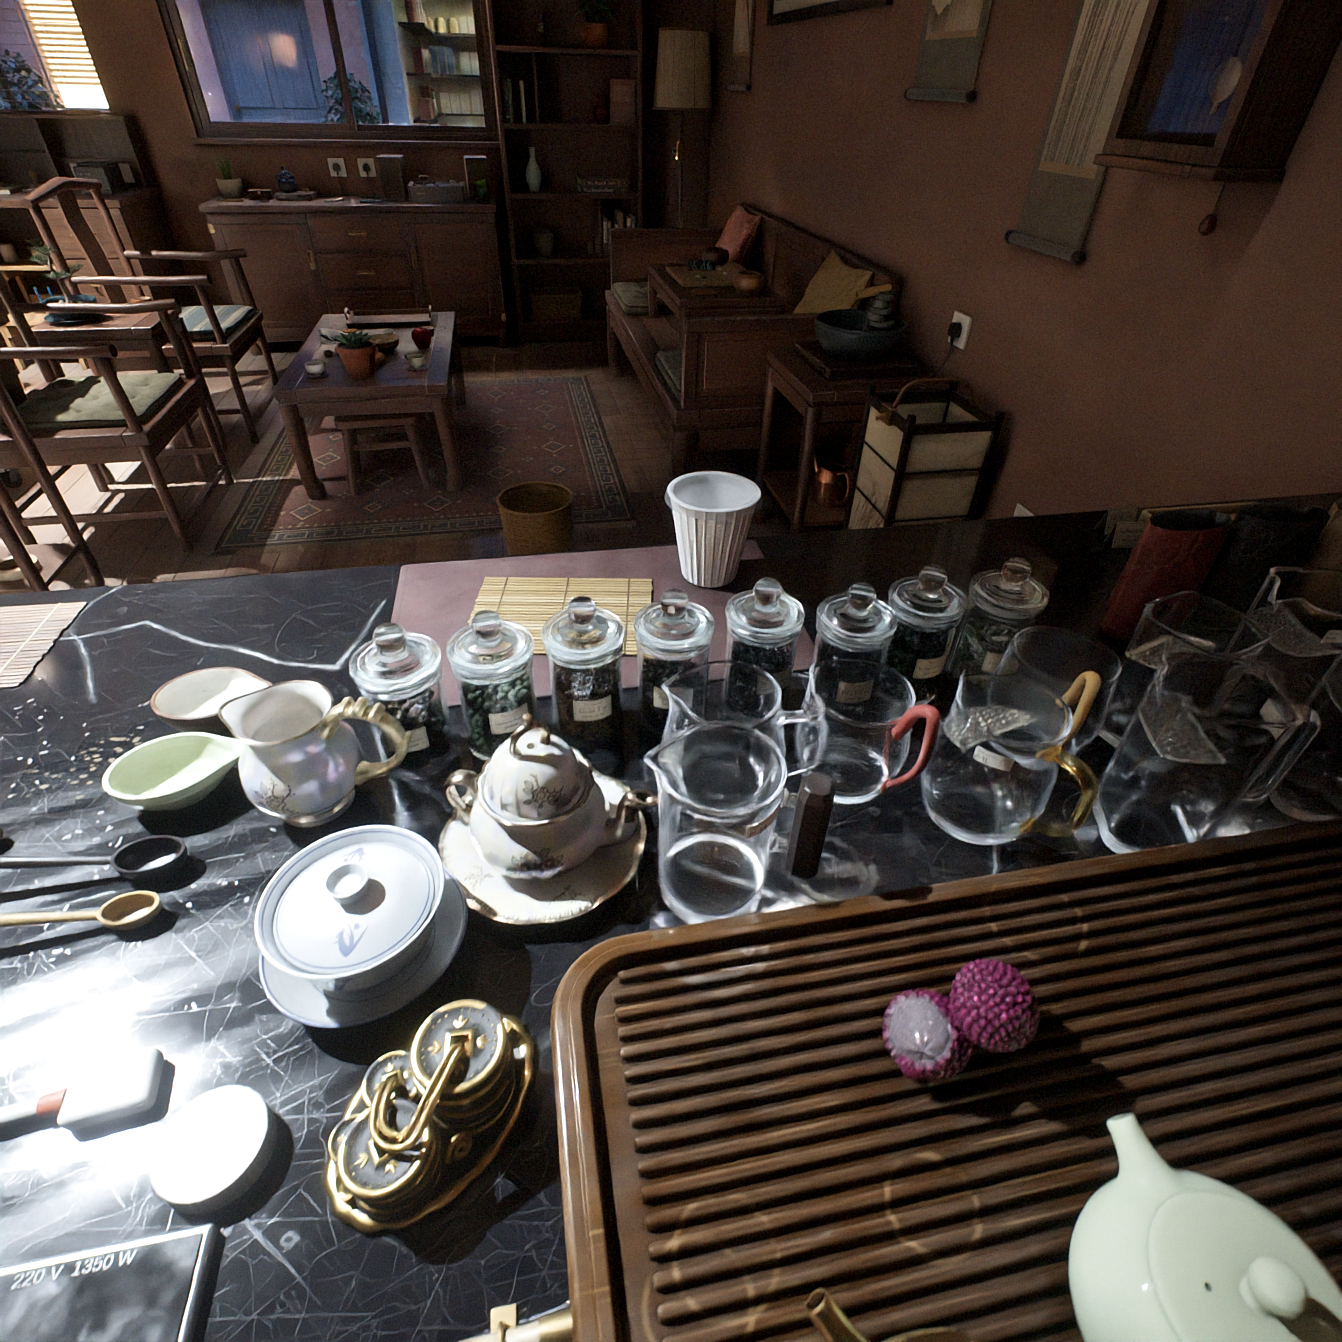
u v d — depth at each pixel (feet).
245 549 8.507
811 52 9.784
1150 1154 1.043
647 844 1.920
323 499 9.532
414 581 2.871
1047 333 6.033
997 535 3.302
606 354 14.938
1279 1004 1.429
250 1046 1.500
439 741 2.137
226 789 2.035
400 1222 1.259
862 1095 1.284
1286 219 4.112
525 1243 1.256
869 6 8.066
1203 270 4.631
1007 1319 1.059
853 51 8.681
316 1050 1.497
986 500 7.068
